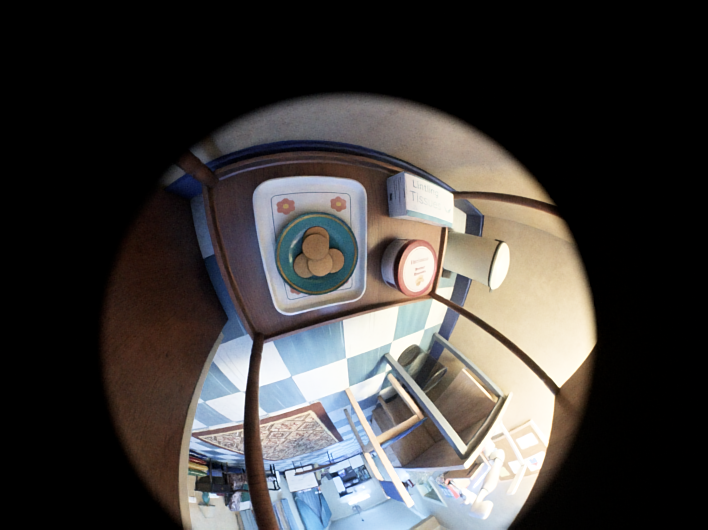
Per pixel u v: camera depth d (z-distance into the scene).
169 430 0.070
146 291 0.064
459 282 0.678
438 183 0.220
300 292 0.292
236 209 0.141
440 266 0.403
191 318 0.187
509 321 0.435
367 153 0.142
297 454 1.762
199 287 0.218
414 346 0.889
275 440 1.088
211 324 0.265
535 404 0.273
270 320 0.321
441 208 0.216
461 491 0.373
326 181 0.165
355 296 0.366
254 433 0.142
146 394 0.053
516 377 0.420
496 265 0.280
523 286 0.303
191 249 0.167
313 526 1.937
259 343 0.294
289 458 1.838
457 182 0.177
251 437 0.134
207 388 0.462
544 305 0.214
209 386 0.462
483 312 0.589
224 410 0.591
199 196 0.107
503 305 0.450
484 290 0.539
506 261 0.259
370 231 0.277
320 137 0.085
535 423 0.243
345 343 0.652
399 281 0.314
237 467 1.589
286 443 1.236
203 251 0.213
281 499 2.126
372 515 2.928
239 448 0.987
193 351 0.181
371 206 0.234
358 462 5.669
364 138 0.092
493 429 0.345
